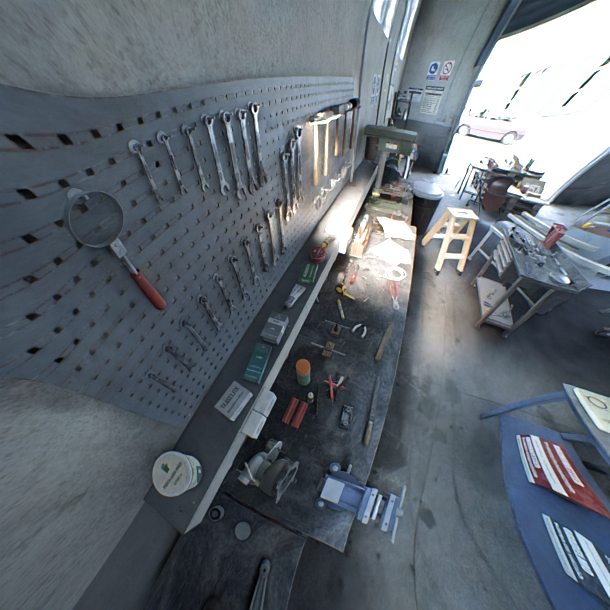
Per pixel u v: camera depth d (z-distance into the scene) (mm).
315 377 1089
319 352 1174
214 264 570
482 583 1048
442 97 3849
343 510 716
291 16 480
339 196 1606
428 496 1294
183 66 299
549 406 1585
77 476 333
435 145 4703
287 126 655
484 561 1086
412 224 3133
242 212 609
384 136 1616
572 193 4018
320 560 1106
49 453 285
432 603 1009
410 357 2043
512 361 1900
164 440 572
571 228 2184
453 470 1384
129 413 431
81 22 208
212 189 473
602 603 952
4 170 178
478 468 1364
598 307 2256
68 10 202
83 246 257
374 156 1818
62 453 301
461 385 1820
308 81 652
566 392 970
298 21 510
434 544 1123
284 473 706
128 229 321
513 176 3707
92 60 215
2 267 190
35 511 299
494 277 2665
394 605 1003
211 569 657
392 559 1093
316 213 1229
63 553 364
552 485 1079
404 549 1117
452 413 1674
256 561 668
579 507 1117
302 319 1013
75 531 366
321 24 617
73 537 367
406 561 1086
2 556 294
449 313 2336
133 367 404
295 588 1039
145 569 626
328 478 718
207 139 401
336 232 1277
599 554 968
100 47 219
